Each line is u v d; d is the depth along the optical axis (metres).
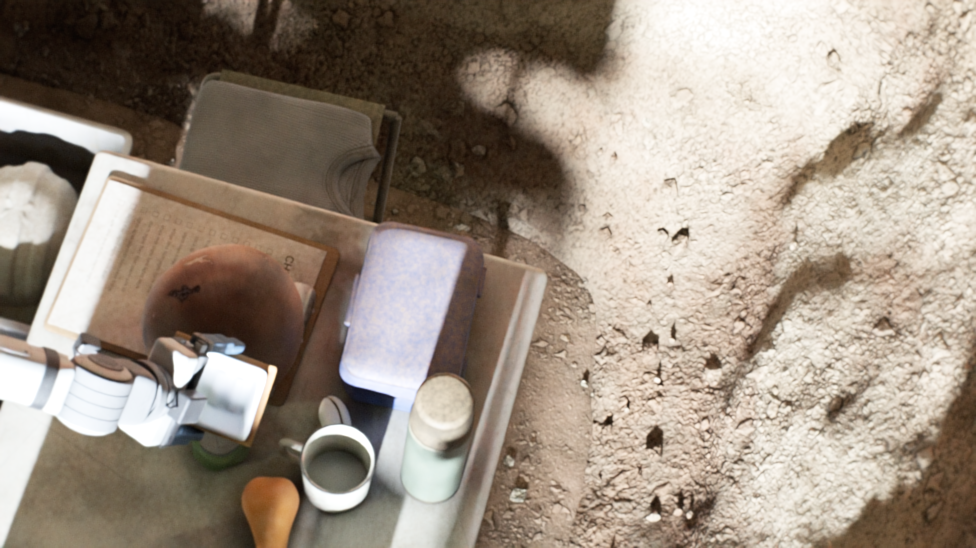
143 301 2.950
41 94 3.893
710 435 3.535
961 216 3.227
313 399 2.919
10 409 2.883
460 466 2.784
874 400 3.223
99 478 2.856
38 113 3.588
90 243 2.977
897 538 3.038
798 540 3.223
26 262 3.543
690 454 3.554
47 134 3.643
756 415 3.450
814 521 3.220
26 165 3.602
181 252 2.982
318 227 3.016
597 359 3.771
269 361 2.786
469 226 3.856
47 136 3.649
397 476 2.887
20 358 2.402
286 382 2.922
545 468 3.695
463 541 2.859
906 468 3.102
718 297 3.659
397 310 2.875
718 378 3.575
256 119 3.415
